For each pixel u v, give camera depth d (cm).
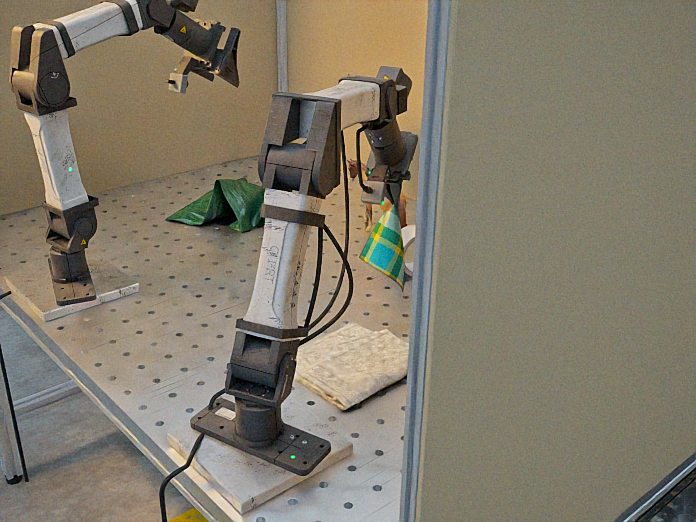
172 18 150.0
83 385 133.9
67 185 142.7
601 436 87.8
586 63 61.1
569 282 71.1
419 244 58.4
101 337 137.0
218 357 131.9
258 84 220.2
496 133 56.6
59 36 132.4
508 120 57.1
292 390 123.7
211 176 211.5
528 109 58.2
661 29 66.7
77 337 136.9
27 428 227.8
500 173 58.6
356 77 120.8
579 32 59.1
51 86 132.5
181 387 124.0
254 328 103.9
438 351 61.2
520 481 78.3
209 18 203.3
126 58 192.3
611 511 97.8
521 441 75.5
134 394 122.1
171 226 180.9
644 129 70.6
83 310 145.4
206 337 137.6
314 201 104.4
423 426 64.1
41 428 227.9
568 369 76.8
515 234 62.7
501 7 52.4
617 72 64.4
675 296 88.0
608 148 67.6
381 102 119.9
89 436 225.0
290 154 103.0
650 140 72.0
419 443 65.2
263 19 214.0
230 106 216.6
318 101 102.5
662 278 84.1
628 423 91.7
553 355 73.8
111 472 211.5
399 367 126.4
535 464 79.2
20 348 266.1
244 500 99.1
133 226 180.6
